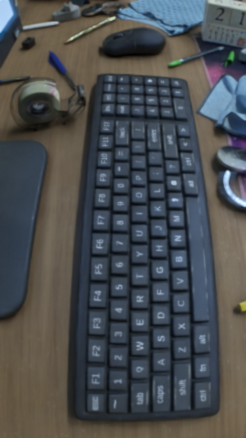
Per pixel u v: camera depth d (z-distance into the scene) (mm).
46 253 319
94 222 307
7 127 398
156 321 268
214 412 236
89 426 243
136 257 293
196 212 318
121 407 232
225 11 429
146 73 447
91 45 487
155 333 263
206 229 317
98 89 401
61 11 526
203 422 243
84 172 363
